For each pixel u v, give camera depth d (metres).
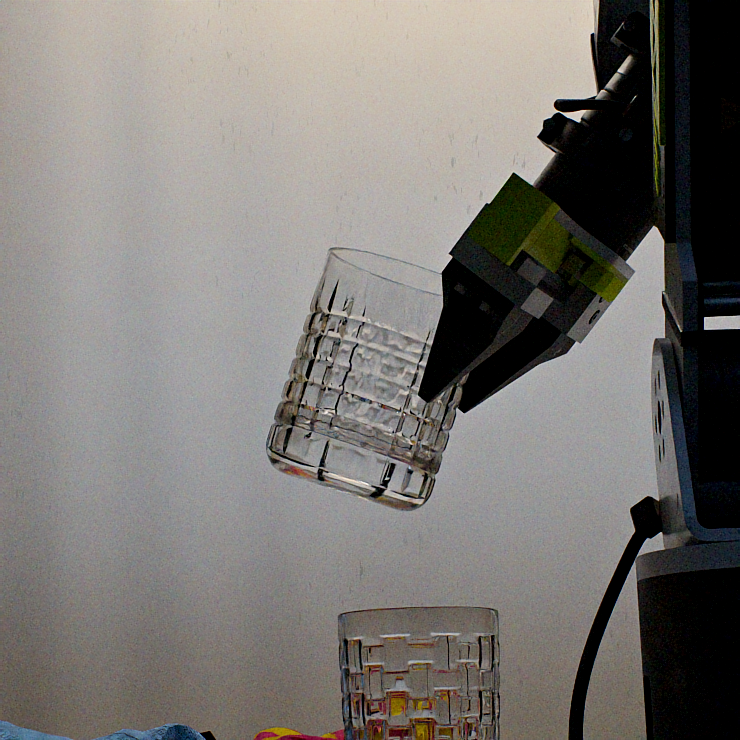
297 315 1.403
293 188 1.426
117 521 1.369
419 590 1.358
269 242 1.416
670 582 0.533
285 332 1.399
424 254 1.417
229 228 1.422
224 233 1.421
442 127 1.442
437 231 1.422
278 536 1.365
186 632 1.347
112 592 1.356
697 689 0.519
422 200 1.427
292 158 1.432
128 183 1.428
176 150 1.432
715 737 0.513
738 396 0.562
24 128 1.434
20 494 1.369
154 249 1.414
